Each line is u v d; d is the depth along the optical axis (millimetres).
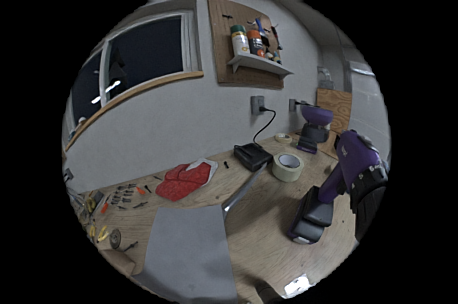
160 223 160
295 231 97
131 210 169
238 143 519
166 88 271
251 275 53
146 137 309
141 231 119
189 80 295
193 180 287
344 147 59
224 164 389
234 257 97
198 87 322
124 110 217
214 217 180
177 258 84
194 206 223
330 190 83
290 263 52
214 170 356
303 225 97
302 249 68
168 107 307
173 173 297
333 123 605
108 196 177
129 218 139
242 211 200
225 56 276
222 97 380
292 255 67
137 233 107
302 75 517
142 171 348
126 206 175
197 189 281
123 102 201
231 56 283
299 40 324
